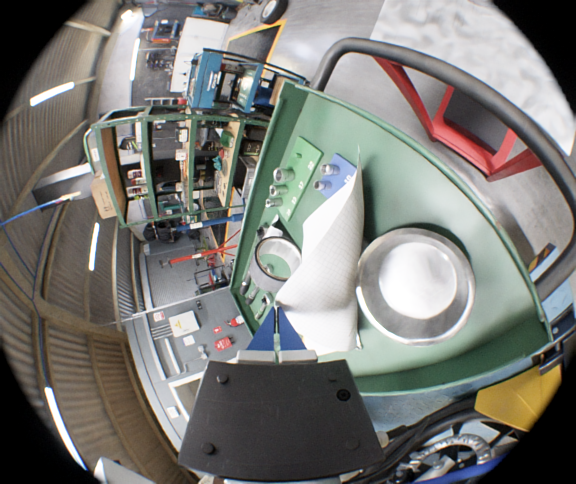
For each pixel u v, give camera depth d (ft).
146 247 20.461
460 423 0.455
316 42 2.934
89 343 4.722
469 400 0.583
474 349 0.317
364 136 0.579
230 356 8.310
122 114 7.355
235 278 1.985
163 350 6.914
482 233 0.318
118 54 4.159
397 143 0.487
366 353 0.760
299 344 0.389
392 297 0.581
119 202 3.582
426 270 0.463
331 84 3.171
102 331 5.987
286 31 3.472
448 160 1.906
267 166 1.000
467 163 1.656
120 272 12.614
